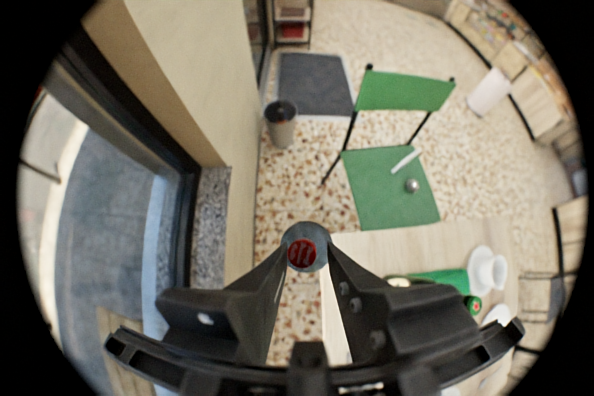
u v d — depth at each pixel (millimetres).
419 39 2092
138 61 193
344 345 299
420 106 544
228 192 581
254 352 58
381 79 435
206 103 418
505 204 1231
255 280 74
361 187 705
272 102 1039
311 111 1376
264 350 69
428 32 2305
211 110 453
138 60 191
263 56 1329
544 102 1185
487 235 378
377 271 348
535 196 1302
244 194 842
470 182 1271
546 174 1463
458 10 2190
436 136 1393
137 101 268
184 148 480
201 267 504
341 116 1375
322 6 2254
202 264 507
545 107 1194
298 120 1349
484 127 1529
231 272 618
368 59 1691
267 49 1414
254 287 69
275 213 1126
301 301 974
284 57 1612
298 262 86
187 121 371
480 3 2302
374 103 519
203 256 515
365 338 56
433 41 2161
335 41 1786
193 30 279
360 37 1875
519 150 1507
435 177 1260
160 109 316
